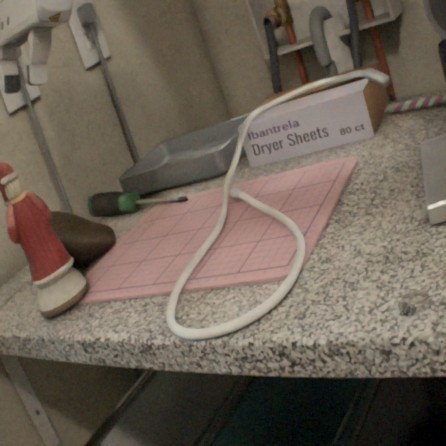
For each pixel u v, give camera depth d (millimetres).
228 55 1226
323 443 876
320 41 982
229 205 663
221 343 427
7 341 627
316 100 701
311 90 761
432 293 361
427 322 338
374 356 354
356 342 358
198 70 1211
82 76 952
